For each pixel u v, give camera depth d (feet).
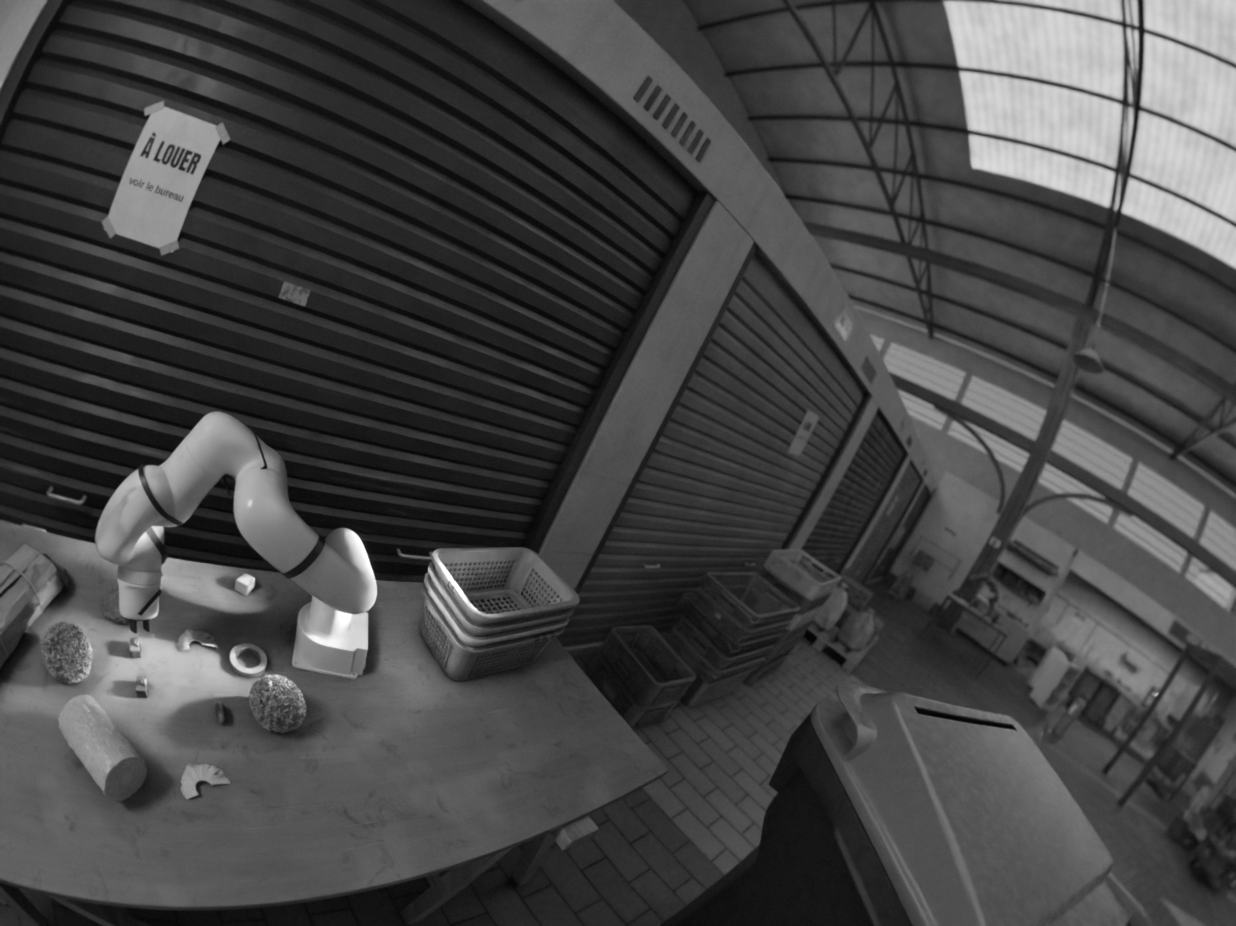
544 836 2.417
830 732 2.144
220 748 1.240
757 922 1.690
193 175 1.761
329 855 1.143
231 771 1.183
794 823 2.046
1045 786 1.673
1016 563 22.633
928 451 41.077
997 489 35.320
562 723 2.778
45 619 0.844
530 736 2.531
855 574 20.184
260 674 1.777
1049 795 1.582
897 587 24.234
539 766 2.320
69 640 0.817
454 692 2.572
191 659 1.516
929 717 2.089
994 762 1.822
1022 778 1.718
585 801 2.195
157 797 0.780
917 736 1.869
